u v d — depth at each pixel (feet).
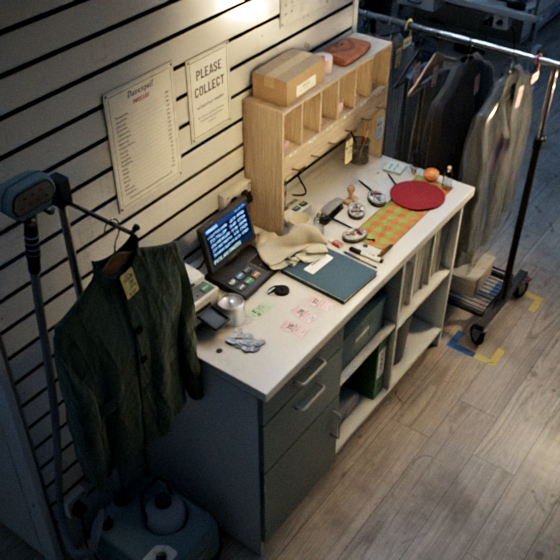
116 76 7.398
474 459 10.979
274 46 9.271
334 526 10.168
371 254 9.561
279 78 8.837
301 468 9.622
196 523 9.179
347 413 10.938
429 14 22.073
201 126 8.680
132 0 7.204
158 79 7.848
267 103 9.018
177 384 8.195
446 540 10.017
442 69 11.649
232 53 8.664
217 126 8.913
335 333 8.758
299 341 8.491
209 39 8.268
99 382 7.057
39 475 8.708
